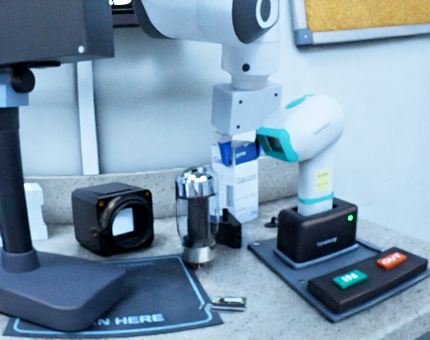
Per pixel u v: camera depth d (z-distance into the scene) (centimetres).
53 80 69.9
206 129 69.6
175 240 52.5
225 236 48.1
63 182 64.8
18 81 36.2
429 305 18.5
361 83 72.5
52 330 27.5
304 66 72.5
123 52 71.3
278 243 40.1
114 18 65.0
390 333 17.9
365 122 71.0
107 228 47.4
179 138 69.1
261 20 45.1
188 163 68.3
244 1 43.7
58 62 36.4
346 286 25.3
